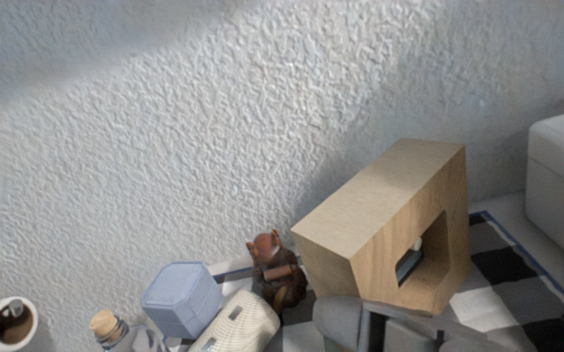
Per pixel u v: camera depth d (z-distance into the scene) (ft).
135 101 0.957
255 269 0.968
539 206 0.860
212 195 1.115
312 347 0.824
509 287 0.784
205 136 1.006
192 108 0.962
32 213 1.181
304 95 0.932
